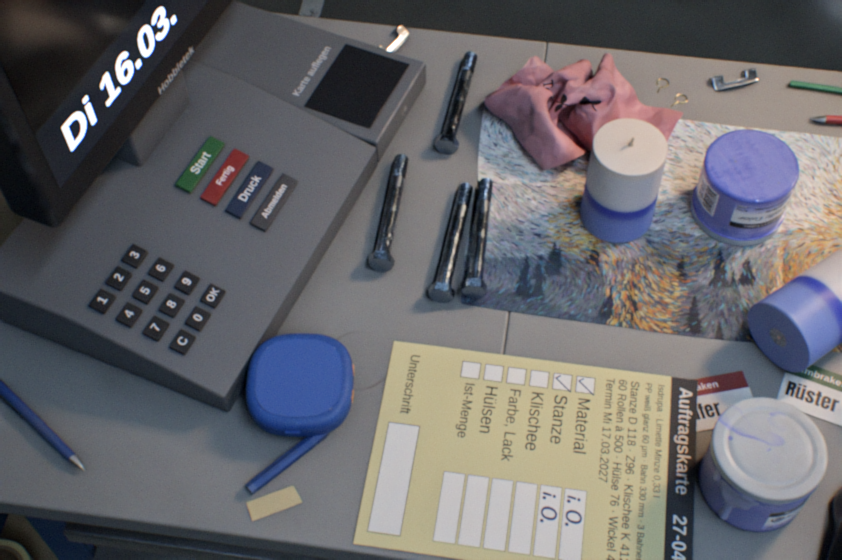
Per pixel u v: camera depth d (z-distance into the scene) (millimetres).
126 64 1014
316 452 1074
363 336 1144
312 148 1217
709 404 1099
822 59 2649
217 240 1142
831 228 1213
